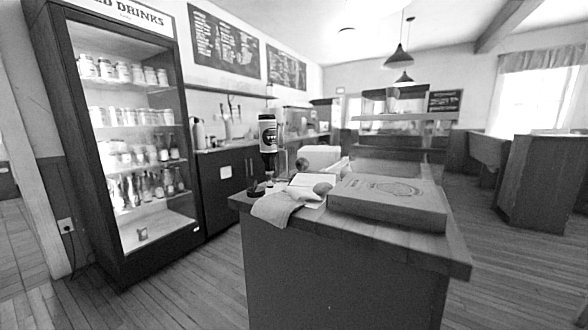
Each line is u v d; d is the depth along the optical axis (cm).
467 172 407.9
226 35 257.5
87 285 144.6
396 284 42.5
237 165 214.7
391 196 51.1
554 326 109.4
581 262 156.6
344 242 44.9
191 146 167.5
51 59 113.1
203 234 187.9
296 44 368.3
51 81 123.4
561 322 111.4
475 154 358.8
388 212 46.7
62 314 122.7
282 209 52.8
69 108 114.4
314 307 56.8
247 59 293.0
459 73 389.5
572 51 308.6
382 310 45.5
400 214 45.4
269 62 336.3
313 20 282.0
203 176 180.2
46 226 143.3
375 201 48.1
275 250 60.6
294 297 60.4
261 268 66.1
